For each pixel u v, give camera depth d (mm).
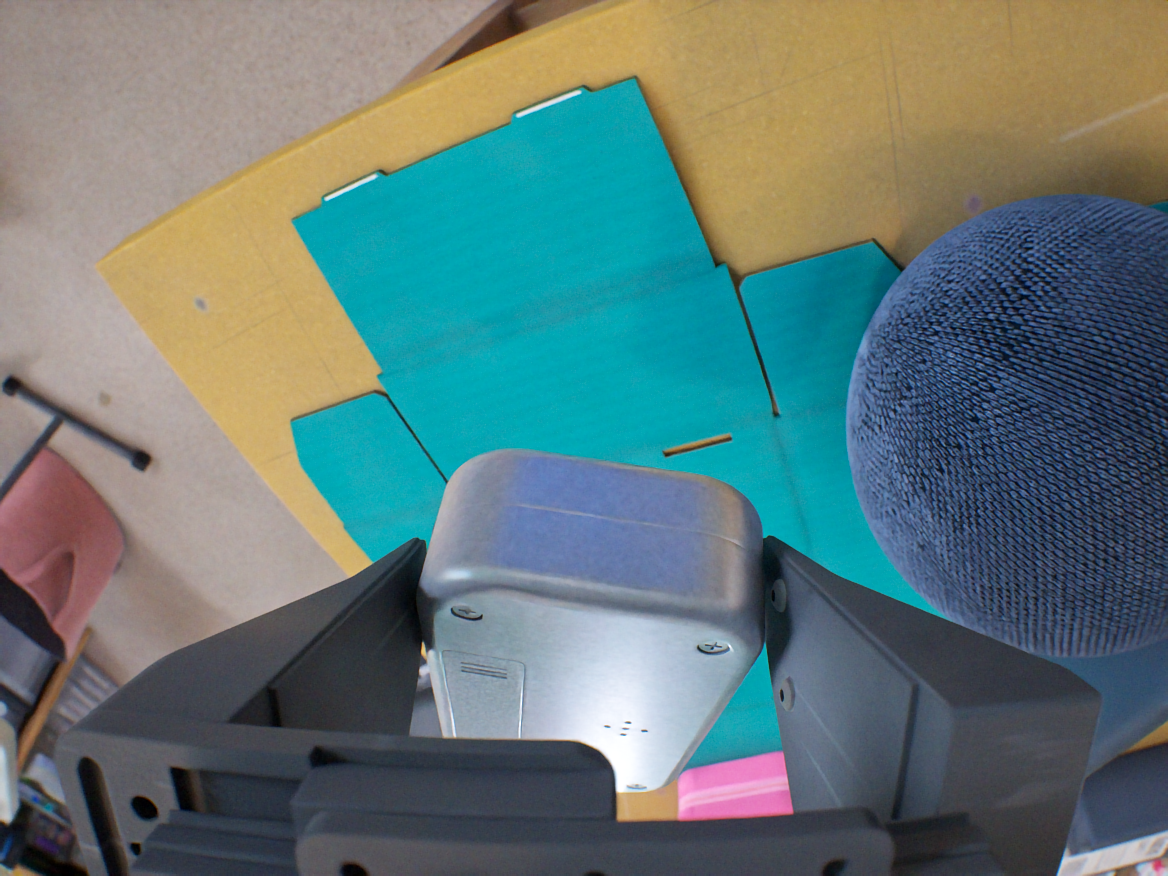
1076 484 175
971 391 194
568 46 233
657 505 132
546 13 741
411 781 66
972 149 244
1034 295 187
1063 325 178
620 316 299
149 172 1076
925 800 79
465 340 311
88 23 906
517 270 288
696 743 165
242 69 967
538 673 142
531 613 124
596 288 292
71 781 68
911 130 242
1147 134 229
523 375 321
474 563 121
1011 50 218
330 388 336
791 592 128
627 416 333
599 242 278
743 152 254
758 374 314
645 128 248
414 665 138
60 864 1931
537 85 243
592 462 137
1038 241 193
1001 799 76
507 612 124
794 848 56
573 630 127
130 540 1713
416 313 303
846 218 267
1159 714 212
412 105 249
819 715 113
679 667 134
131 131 1028
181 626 1955
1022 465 183
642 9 223
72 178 1080
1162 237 180
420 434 347
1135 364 167
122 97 989
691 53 232
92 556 1572
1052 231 193
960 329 200
